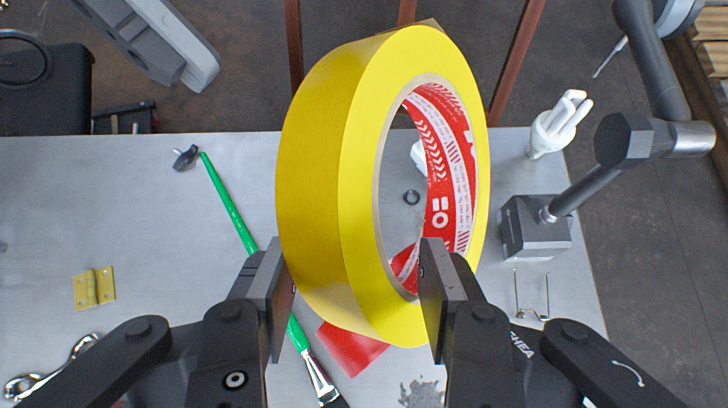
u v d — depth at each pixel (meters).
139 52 0.094
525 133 0.492
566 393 0.082
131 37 0.093
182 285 0.422
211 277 0.425
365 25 1.686
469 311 0.090
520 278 0.425
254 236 0.442
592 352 0.078
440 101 0.150
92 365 0.074
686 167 1.438
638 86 1.570
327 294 0.110
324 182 0.097
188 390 0.063
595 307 0.414
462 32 1.672
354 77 0.100
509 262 0.432
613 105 1.537
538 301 0.416
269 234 0.443
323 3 1.732
